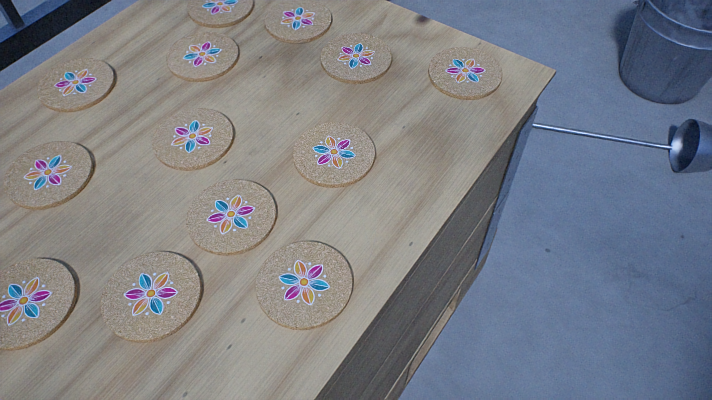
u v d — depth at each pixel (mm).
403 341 799
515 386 1067
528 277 1202
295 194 657
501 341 1119
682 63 1374
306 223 633
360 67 775
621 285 1189
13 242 622
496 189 867
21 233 628
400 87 761
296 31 822
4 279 587
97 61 786
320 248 606
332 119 727
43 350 549
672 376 1076
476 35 1674
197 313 570
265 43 817
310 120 726
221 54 793
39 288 581
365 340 589
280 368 537
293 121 726
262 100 748
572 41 1655
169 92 759
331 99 748
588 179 1355
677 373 1079
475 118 726
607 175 1362
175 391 525
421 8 1753
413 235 623
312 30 823
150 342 553
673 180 1351
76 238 624
